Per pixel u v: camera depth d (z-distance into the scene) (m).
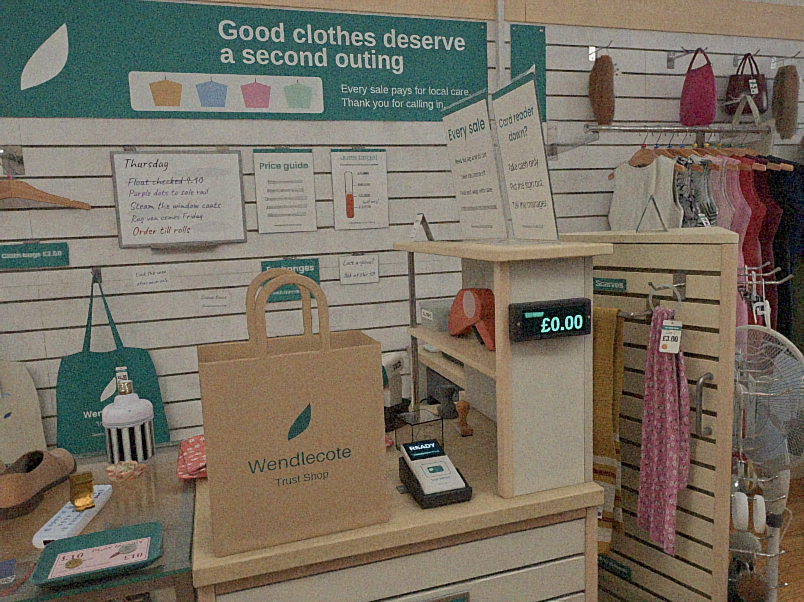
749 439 1.819
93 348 2.051
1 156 1.832
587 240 1.356
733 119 2.602
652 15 2.548
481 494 1.075
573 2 2.432
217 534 0.896
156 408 2.095
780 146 2.848
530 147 1.073
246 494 0.906
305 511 0.939
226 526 0.901
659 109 2.624
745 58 2.643
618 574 1.398
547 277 1.033
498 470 1.065
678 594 1.265
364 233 2.290
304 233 2.222
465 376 1.607
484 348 1.258
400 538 0.970
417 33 2.261
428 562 1.011
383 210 2.296
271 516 0.922
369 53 2.216
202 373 0.865
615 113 2.561
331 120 2.202
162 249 2.082
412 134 2.304
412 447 1.141
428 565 1.011
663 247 1.210
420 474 1.066
